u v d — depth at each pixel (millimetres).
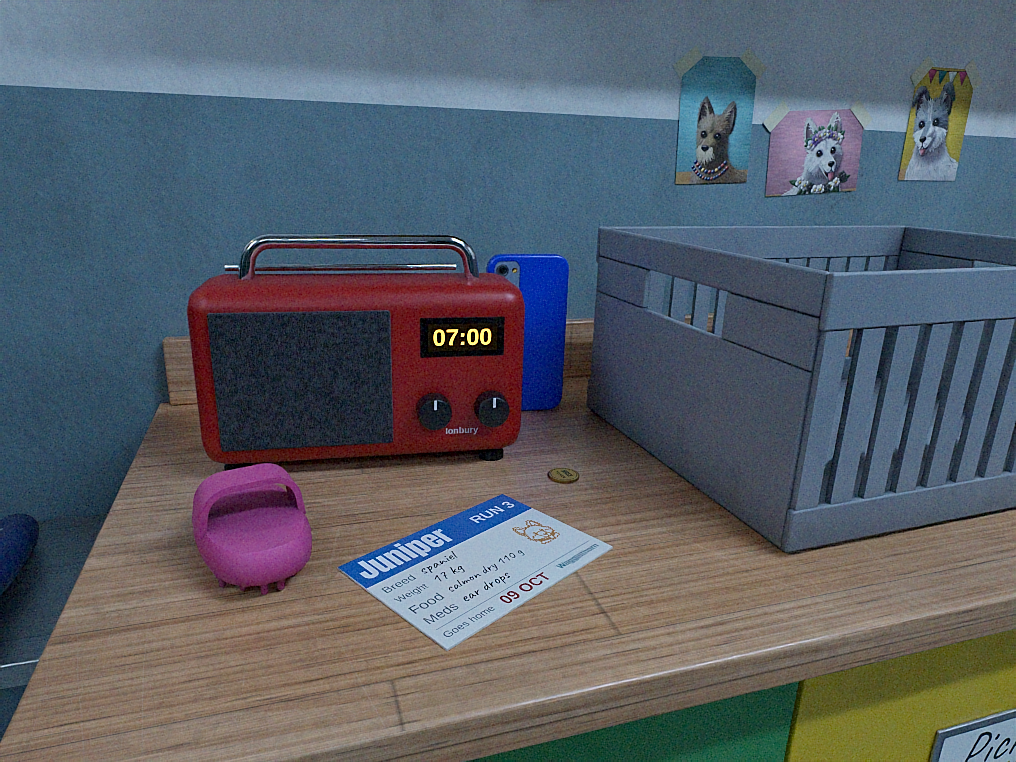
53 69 600
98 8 597
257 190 679
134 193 647
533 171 758
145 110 630
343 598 400
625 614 393
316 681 336
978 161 943
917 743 489
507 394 561
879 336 424
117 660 346
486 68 710
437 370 542
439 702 325
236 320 497
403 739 309
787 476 445
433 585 412
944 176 932
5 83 593
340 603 395
